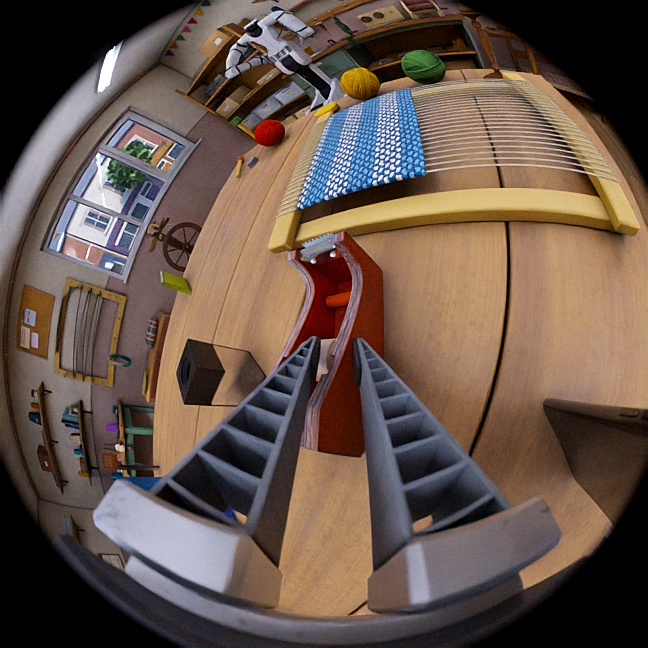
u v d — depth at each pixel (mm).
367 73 188
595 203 51
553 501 52
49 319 936
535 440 78
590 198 53
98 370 1475
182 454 329
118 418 1513
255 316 254
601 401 52
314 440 87
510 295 108
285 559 149
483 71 113
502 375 102
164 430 417
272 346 224
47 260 815
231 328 283
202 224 2192
